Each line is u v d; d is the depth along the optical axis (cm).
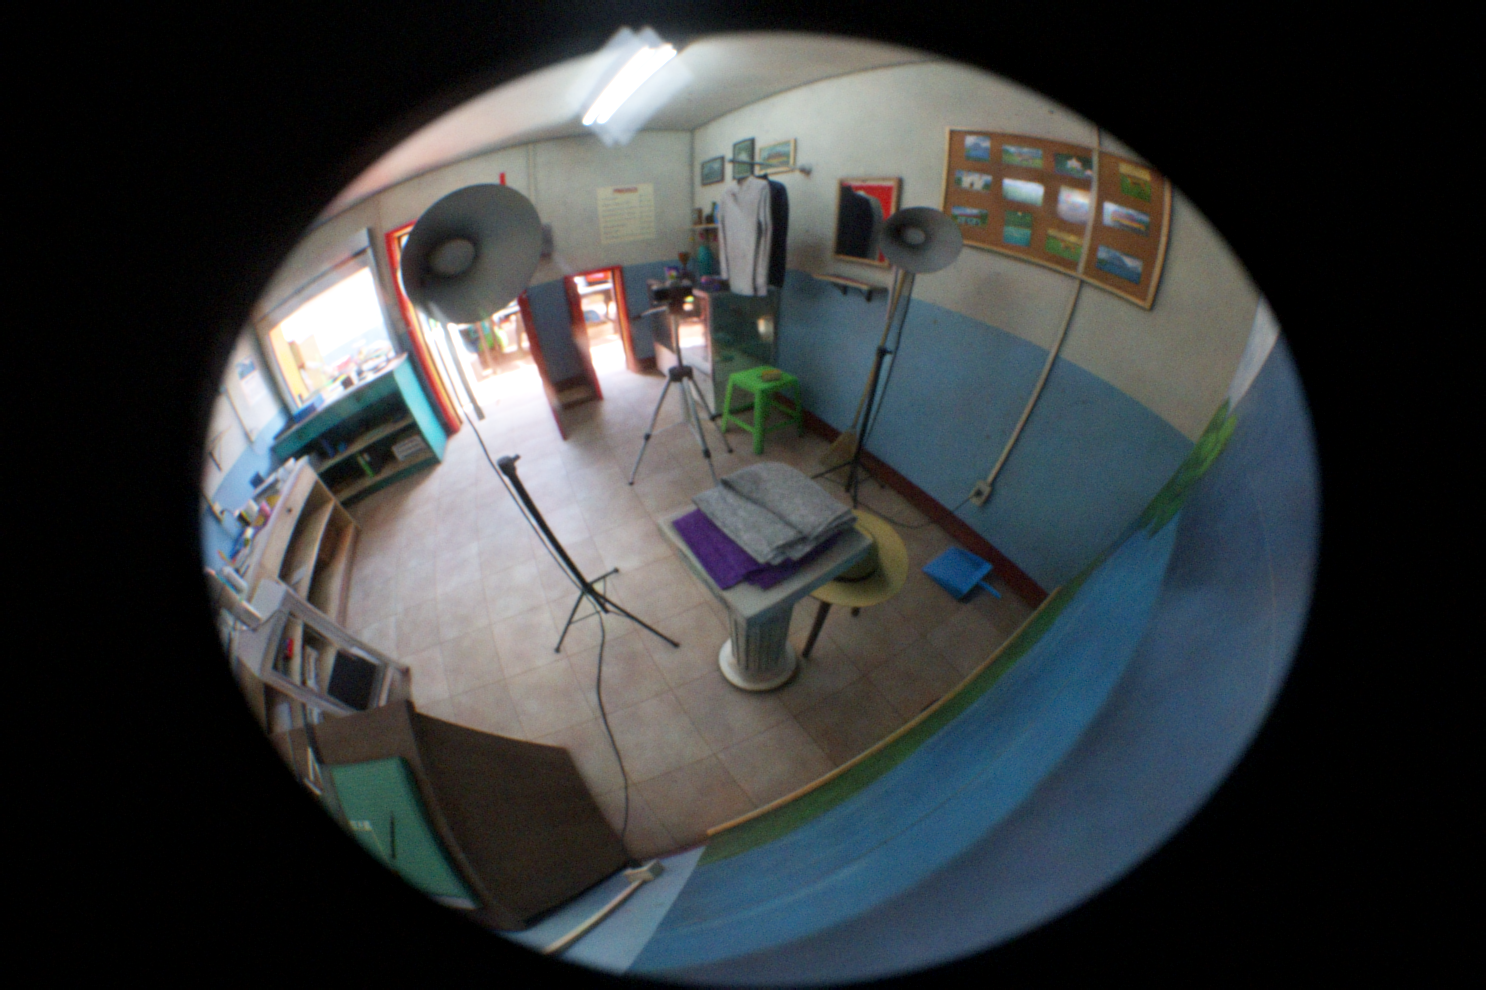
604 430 235.7
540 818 51.2
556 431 236.8
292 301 65.3
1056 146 33.1
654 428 236.4
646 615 140.0
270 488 81.3
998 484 136.6
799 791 68.8
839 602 90.3
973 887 8.1
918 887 11.0
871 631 136.5
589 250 201.3
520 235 36.8
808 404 226.4
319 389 125.7
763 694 118.1
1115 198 34.5
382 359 167.3
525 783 59.2
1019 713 35.6
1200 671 10.5
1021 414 113.7
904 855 17.1
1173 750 7.2
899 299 132.0
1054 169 42.2
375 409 181.0
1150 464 75.5
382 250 101.2
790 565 57.4
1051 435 106.3
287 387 106.6
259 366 68.3
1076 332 79.2
